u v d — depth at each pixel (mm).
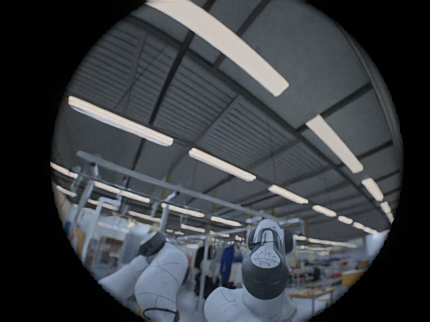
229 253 3657
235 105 5704
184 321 2541
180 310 3199
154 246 481
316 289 2766
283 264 297
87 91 5785
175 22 1493
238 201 15023
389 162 3231
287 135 7349
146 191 15355
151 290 320
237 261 3632
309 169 9826
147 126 2373
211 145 8463
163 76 5365
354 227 18542
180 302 3873
